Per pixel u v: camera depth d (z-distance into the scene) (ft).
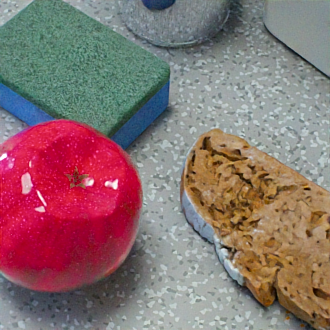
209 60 1.634
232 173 1.427
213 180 1.419
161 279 1.361
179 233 1.411
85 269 1.188
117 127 1.414
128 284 1.353
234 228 1.381
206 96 1.582
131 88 1.451
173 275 1.366
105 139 1.211
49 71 1.466
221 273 1.371
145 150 1.506
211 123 1.546
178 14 1.571
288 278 1.302
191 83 1.599
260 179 1.419
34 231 1.134
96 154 1.187
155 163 1.491
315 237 1.357
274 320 1.327
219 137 1.462
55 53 1.490
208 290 1.353
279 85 1.605
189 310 1.331
